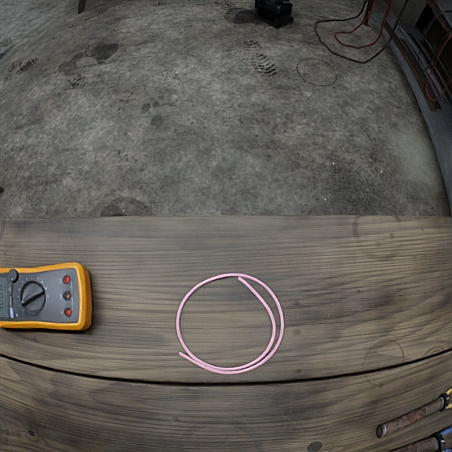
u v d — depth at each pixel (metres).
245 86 1.623
